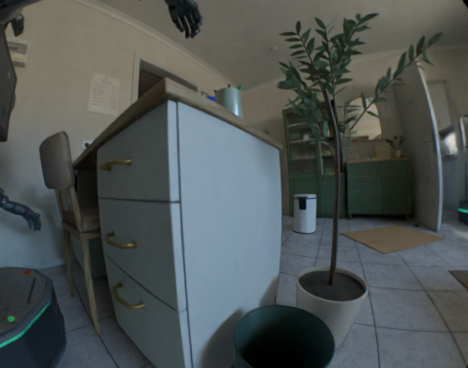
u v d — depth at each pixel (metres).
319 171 2.281
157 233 0.278
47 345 0.297
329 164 2.412
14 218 0.884
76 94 1.217
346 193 2.170
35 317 0.294
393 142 1.669
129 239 0.358
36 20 0.830
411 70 0.990
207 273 0.304
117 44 1.456
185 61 2.232
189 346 0.264
